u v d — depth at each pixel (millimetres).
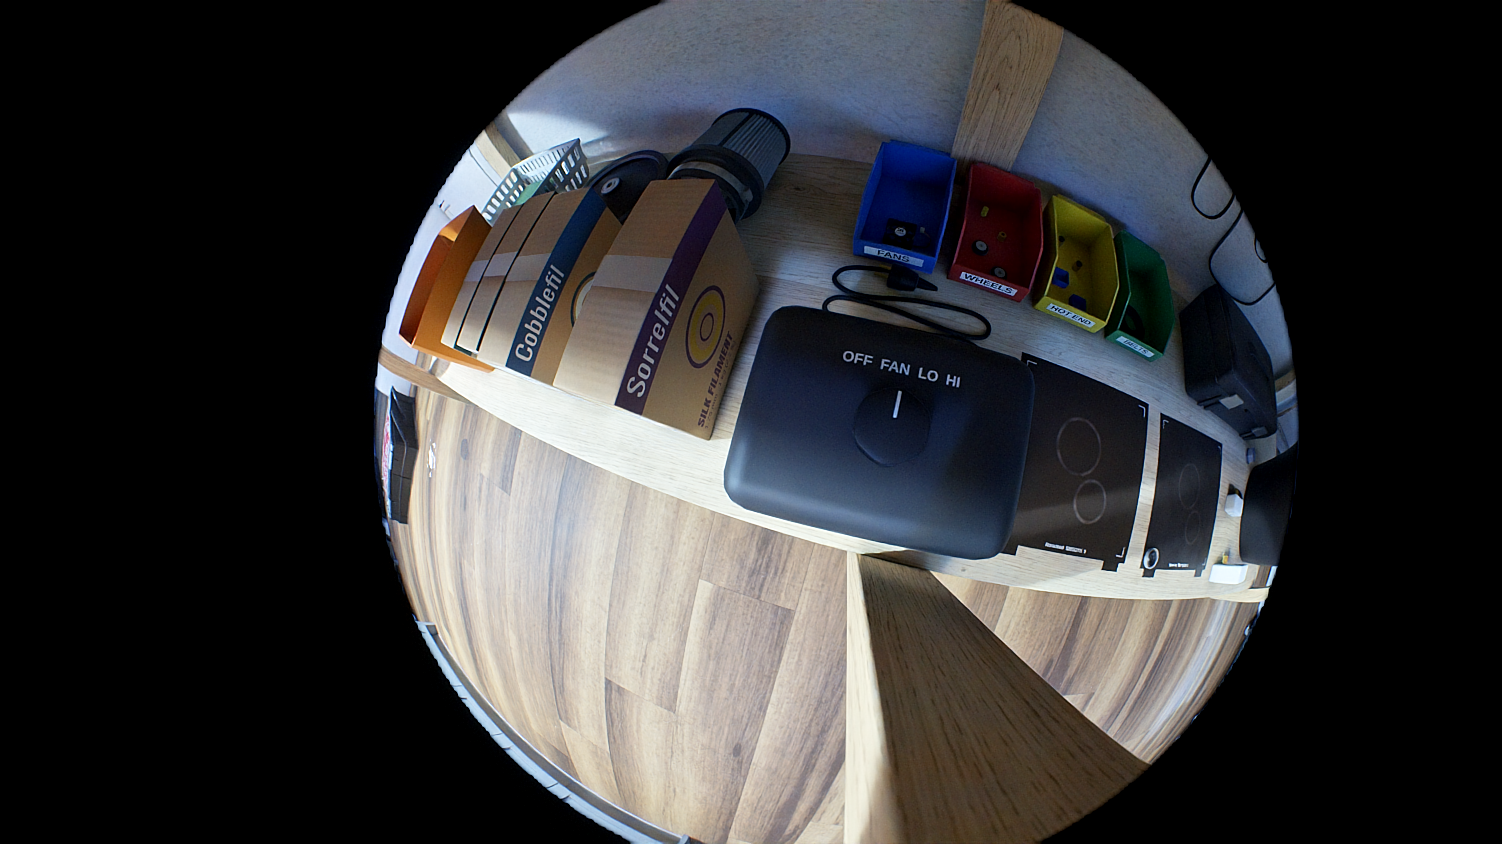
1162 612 575
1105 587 398
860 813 59
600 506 653
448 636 576
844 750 567
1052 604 602
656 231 261
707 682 597
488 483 666
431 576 619
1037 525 415
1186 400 432
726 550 637
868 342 209
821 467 200
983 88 289
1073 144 353
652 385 285
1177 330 450
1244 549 350
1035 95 262
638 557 637
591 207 294
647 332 257
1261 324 328
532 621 613
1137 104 169
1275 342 293
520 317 256
